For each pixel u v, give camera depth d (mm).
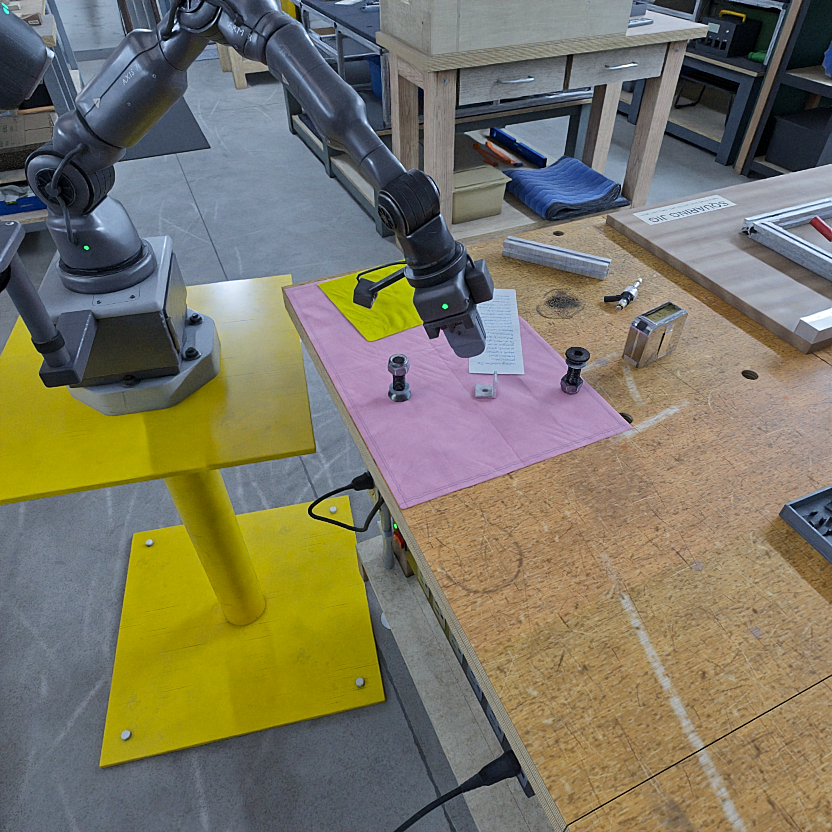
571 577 561
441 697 1126
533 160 3377
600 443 688
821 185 1171
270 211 3248
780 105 3408
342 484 1826
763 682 488
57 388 947
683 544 586
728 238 1013
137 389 876
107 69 666
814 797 428
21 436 869
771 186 1170
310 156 3843
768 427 705
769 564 569
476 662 514
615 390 756
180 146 3988
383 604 1268
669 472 655
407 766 1258
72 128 707
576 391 741
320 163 3753
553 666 499
